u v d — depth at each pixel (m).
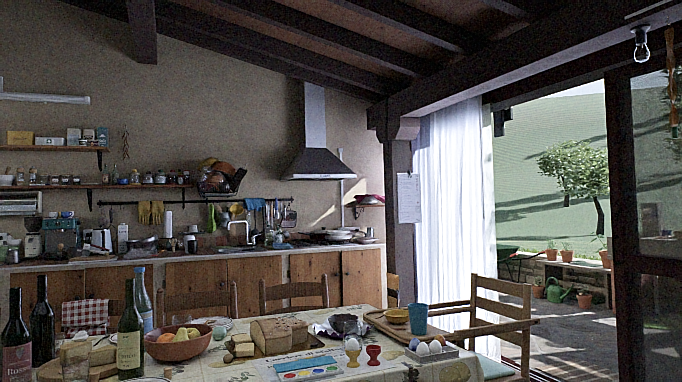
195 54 4.046
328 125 4.494
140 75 3.866
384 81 4.049
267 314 2.186
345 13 3.077
